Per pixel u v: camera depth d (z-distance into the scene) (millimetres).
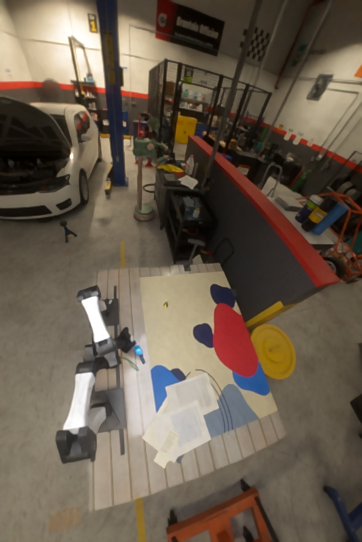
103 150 5111
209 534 815
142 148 1966
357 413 1510
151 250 2561
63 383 1361
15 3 3196
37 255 2156
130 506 947
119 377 825
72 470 1013
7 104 1470
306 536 927
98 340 581
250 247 1434
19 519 798
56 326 1656
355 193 3940
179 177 2354
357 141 3793
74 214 2812
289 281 1048
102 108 5590
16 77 3796
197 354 986
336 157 4384
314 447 1309
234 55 4955
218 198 1895
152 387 838
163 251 2588
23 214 2194
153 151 1947
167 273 1323
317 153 4922
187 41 4496
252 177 4820
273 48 4863
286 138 5972
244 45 1062
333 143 4387
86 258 2271
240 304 1647
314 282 860
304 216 1203
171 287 1251
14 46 3586
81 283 2026
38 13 3433
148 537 859
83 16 3676
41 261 2109
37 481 933
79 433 369
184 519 941
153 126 1805
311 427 1415
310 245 1037
